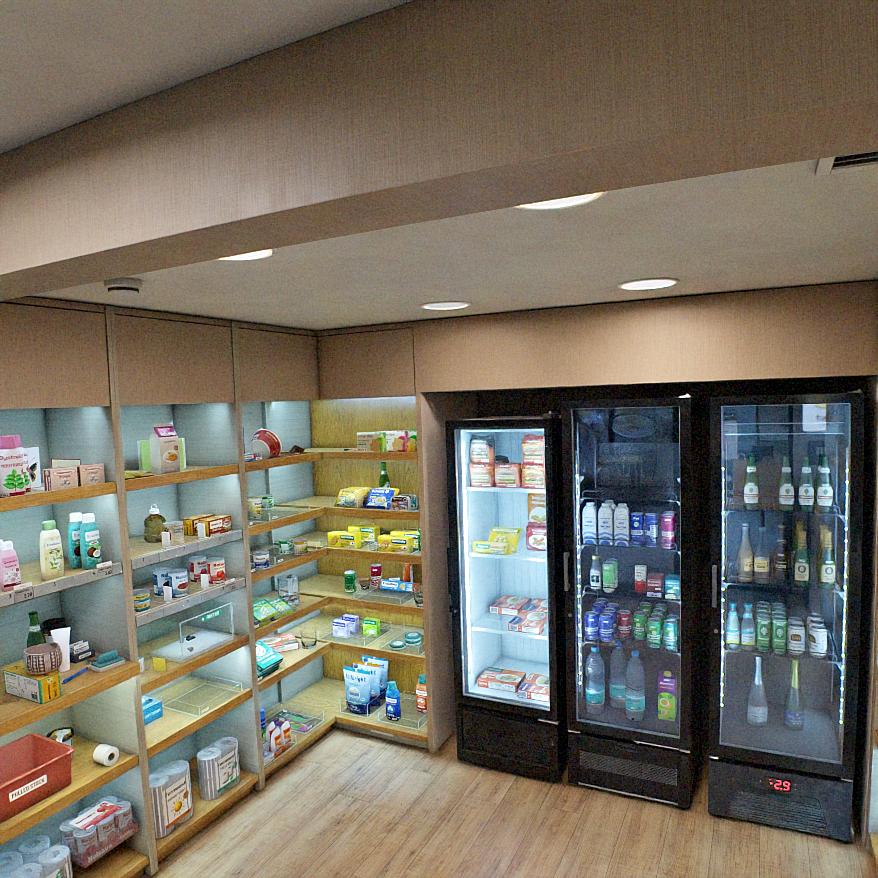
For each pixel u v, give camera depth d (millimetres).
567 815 2781
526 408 3702
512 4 571
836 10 462
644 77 527
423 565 3250
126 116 801
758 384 3156
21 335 2035
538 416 3363
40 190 889
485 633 3434
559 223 1464
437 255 1754
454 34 598
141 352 2451
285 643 3467
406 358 3206
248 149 717
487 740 3233
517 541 3207
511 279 2152
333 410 3910
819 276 2238
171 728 2638
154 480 2505
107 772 2297
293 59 681
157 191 785
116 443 2348
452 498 3130
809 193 1270
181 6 606
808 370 2432
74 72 715
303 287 2161
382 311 2816
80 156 846
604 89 542
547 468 2906
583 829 2682
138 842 2467
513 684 3206
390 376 3254
